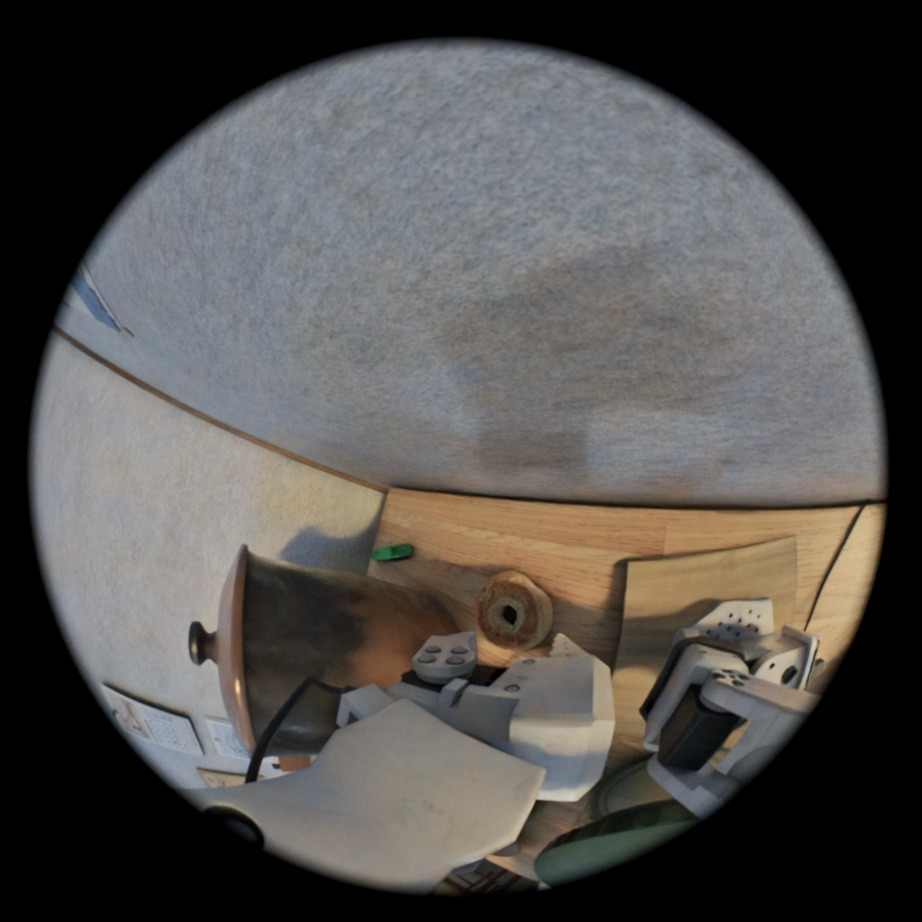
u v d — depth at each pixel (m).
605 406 0.082
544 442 0.129
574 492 0.212
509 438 0.137
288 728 0.075
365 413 0.151
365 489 0.597
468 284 0.050
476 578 0.283
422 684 0.058
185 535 0.274
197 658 0.084
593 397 0.080
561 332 0.057
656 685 0.066
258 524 0.403
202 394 0.186
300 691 0.055
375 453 0.256
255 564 0.157
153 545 0.208
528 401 0.096
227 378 0.131
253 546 0.390
